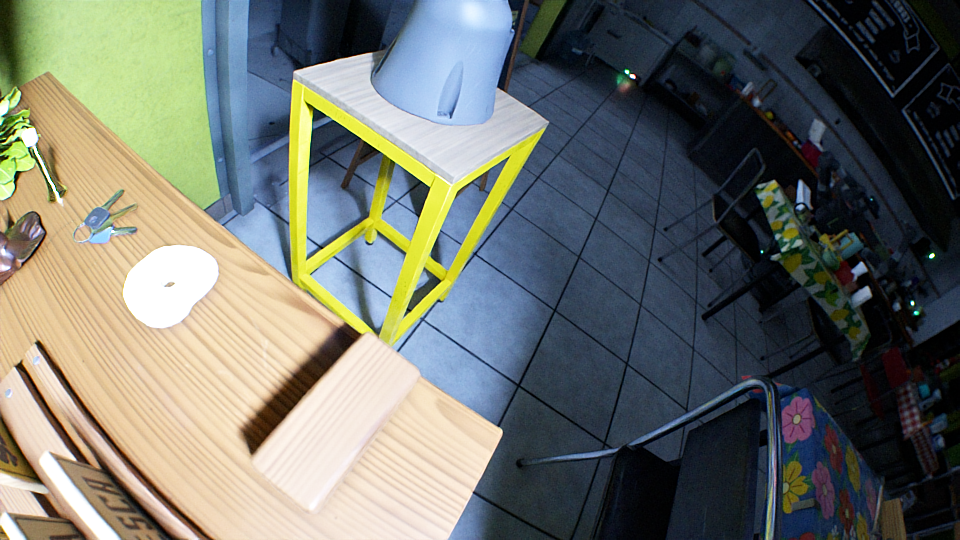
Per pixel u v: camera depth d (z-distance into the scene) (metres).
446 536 0.232
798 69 3.369
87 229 0.217
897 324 3.062
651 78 4.662
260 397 0.229
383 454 0.244
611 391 1.409
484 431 0.281
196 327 0.230
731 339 1.989
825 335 1.714
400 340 1.180
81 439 0.158
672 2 3.679
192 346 0.223
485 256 1.501
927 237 3.418
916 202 3.277
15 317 0.158
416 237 0.630
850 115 3.291
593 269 1.736
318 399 0.209
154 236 0.244
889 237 3.927
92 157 0.244
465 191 1.662
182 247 0.241
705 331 1.897
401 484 0.239
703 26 3.714
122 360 0.194
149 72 0.540
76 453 0.148
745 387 0.488
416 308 1.100
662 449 1.366
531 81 2.769
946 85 1.458
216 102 0.790
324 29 1.431
